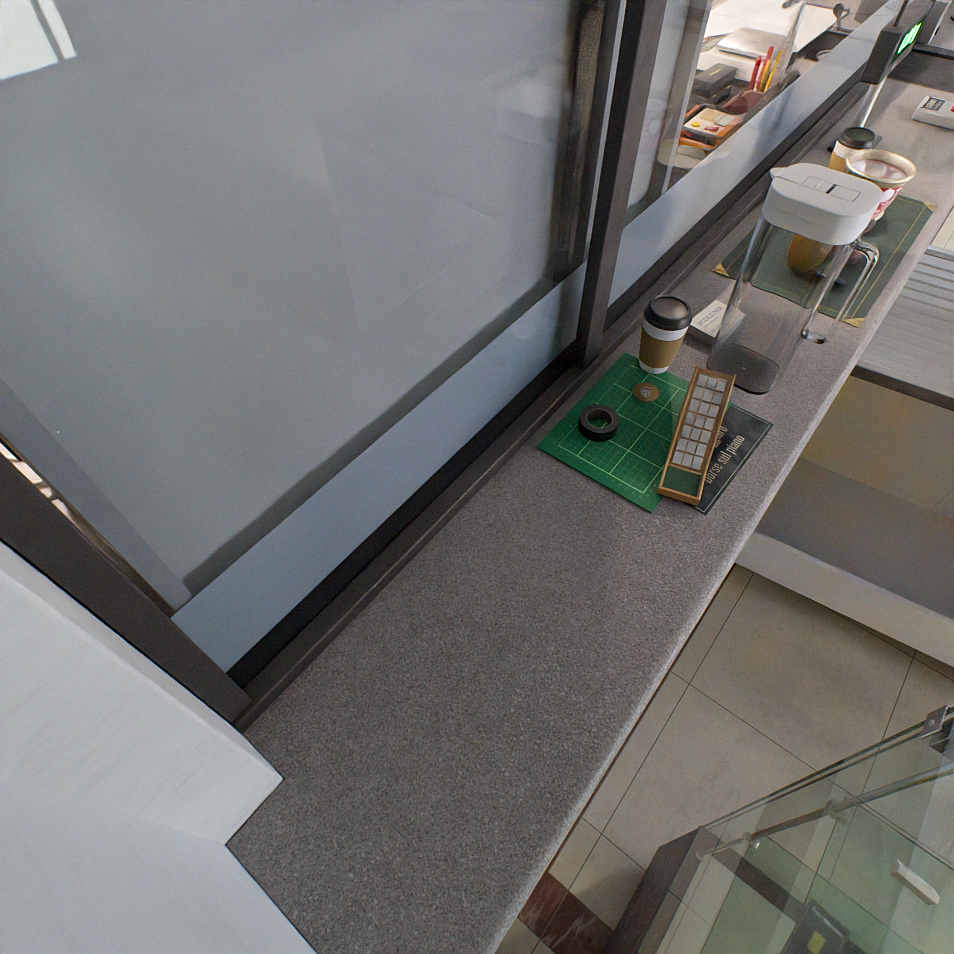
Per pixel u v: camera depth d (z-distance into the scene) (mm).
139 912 296
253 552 558
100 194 332
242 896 462
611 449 819
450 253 609
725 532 741
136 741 371
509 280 729
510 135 591
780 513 1800
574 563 718
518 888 527
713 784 1470
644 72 593
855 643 1676
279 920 493
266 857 544
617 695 625
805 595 1652
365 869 537
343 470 607
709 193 1088
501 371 780
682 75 796
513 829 554
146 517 470
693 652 1668
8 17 267
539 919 1316
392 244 535
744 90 1414
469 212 600
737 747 1519
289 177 420
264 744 601
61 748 322
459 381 705
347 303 528
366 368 594
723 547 728
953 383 1104
